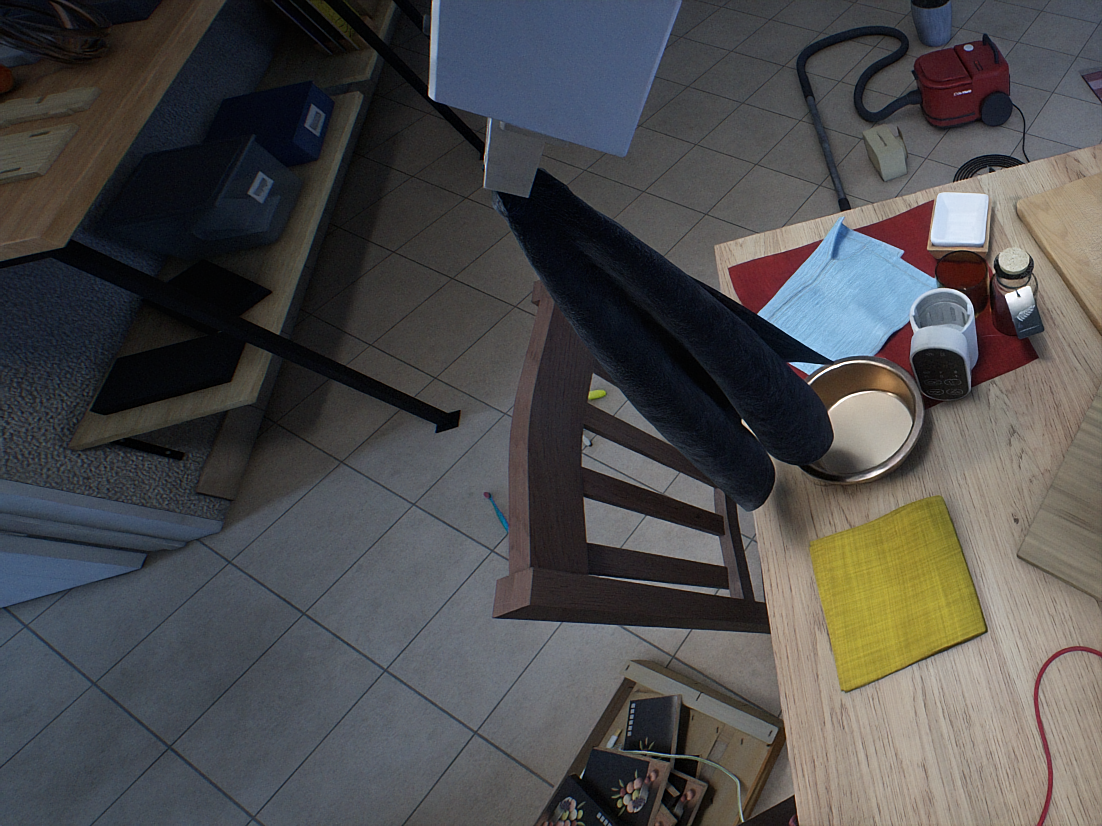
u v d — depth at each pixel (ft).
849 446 2.335
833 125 7.321
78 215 3.046
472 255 6.214
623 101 0.656
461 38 0.548
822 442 1.787
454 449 5.021
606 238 1.010
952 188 3.135
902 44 8.069
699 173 6.869
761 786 3.693
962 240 2.707
